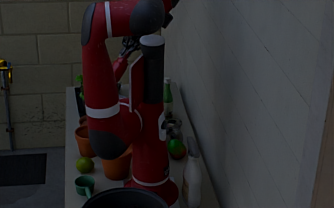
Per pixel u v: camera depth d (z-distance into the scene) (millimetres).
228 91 2024
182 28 2889
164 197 2134
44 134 3894
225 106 2093
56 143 3939
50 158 3829
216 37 2187
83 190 2160
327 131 1222
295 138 1403
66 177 2282
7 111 3745
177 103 2834
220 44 2129
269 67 1584
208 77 2349
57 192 3514
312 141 1280
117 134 1848
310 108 1282
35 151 3897
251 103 1768
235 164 1997
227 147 2098
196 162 2080
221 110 2149
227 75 2036
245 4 1772
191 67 2715
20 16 3498
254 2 1685
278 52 1493
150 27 1689
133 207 2014
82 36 1711
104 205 1995
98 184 2248
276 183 1556
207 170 2473
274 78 1545
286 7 1416
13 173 3669
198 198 2119
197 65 2552
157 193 2088
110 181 2267
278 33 1492
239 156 1923
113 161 2205
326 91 1193
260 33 1634
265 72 1616
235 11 1907
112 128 1828
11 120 3809
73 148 2464
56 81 3728
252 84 1732
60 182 3603
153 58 1889
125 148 1902
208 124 2386
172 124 2611
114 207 2005
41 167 3734
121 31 1694
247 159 1836
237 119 1944
